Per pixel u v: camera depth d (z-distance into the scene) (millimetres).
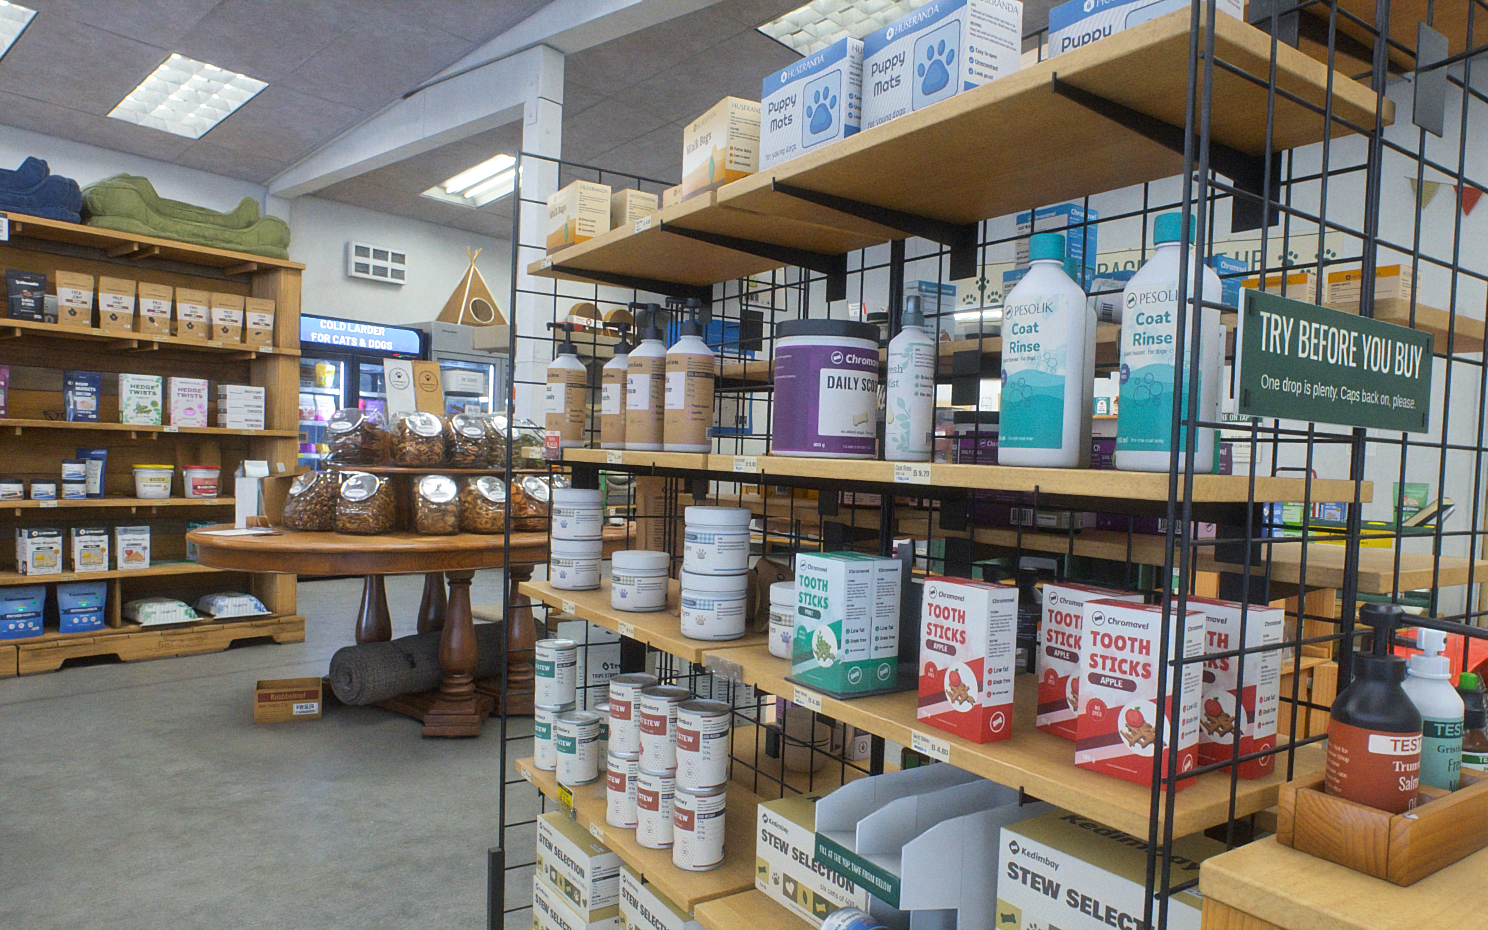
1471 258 7092
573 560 1680
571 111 6974
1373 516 7502
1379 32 776
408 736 3722
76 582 4870
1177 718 655
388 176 7900
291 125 6857
